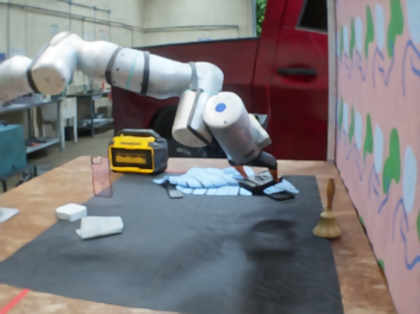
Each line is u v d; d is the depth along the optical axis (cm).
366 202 118.2
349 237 112.6
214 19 1243.9
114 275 94.2
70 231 120.4
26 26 690.1
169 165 202.8
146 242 113.4
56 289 86.4
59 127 700.9
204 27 1254.6
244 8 1220.1
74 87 840.5
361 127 129.2
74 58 105.6
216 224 126.1
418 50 66.6
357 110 134.9
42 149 737.4
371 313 74.6
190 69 110.7
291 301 81.8
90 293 85.5
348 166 157.0
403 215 76.6
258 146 113.1
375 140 107.5
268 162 119.2
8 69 101.5
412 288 66.8
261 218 130.2
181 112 107.5
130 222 128.4
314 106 228.5
